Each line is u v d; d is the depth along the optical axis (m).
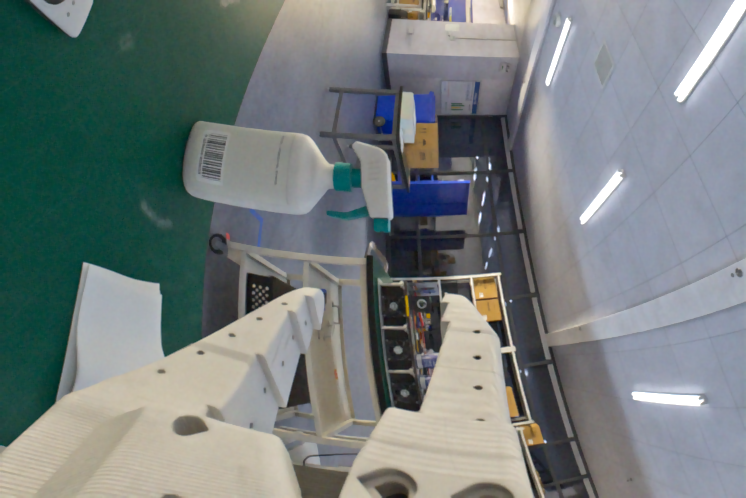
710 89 2.243
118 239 0.102
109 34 0.144
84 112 0.103
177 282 0.156
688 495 1.252
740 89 2.001
